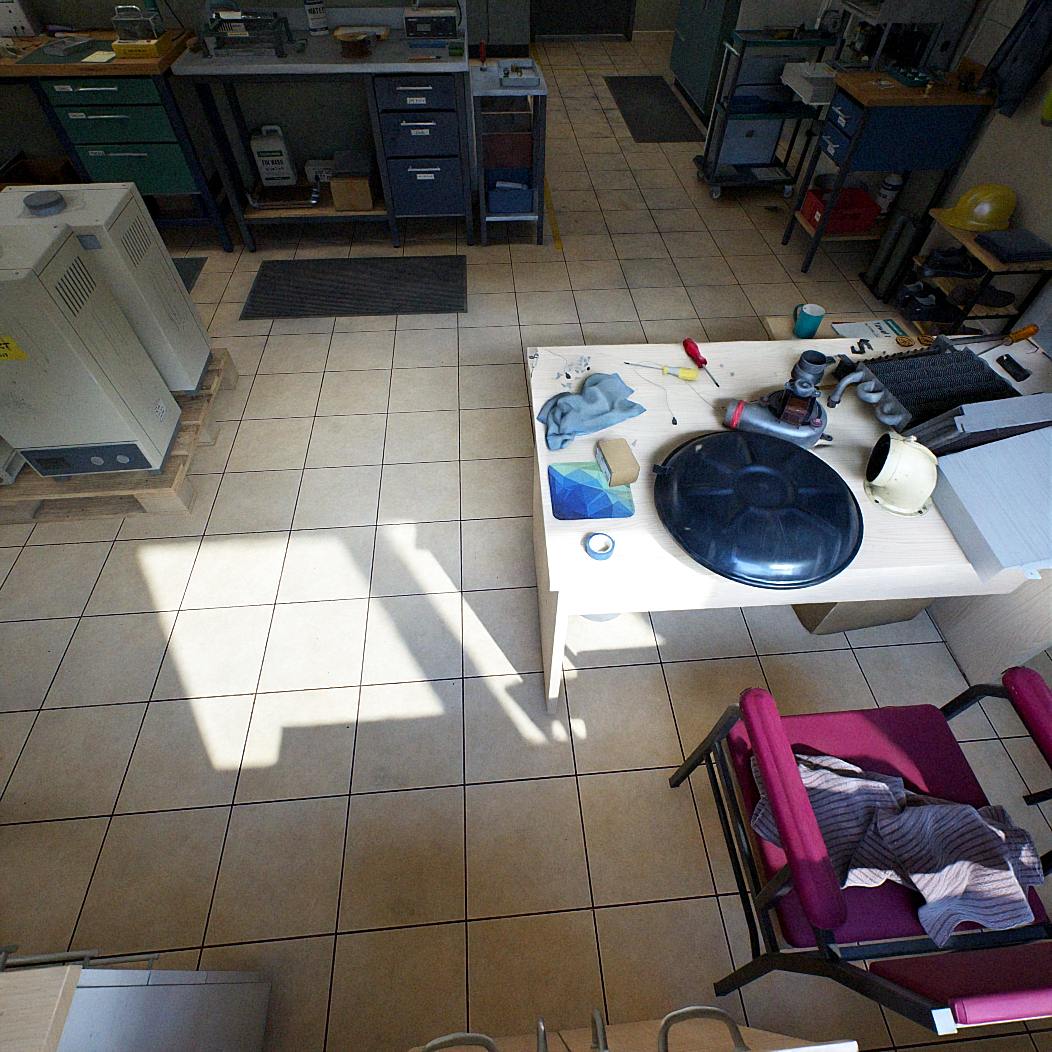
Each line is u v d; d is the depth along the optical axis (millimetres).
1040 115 2403
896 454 1083
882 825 965
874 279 3074
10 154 3170
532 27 5813
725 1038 818
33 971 697
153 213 3501
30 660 1738
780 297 3015
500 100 3640
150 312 1958
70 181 3119
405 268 3146
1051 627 1453
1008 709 1678
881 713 1201
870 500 1171
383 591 1899
